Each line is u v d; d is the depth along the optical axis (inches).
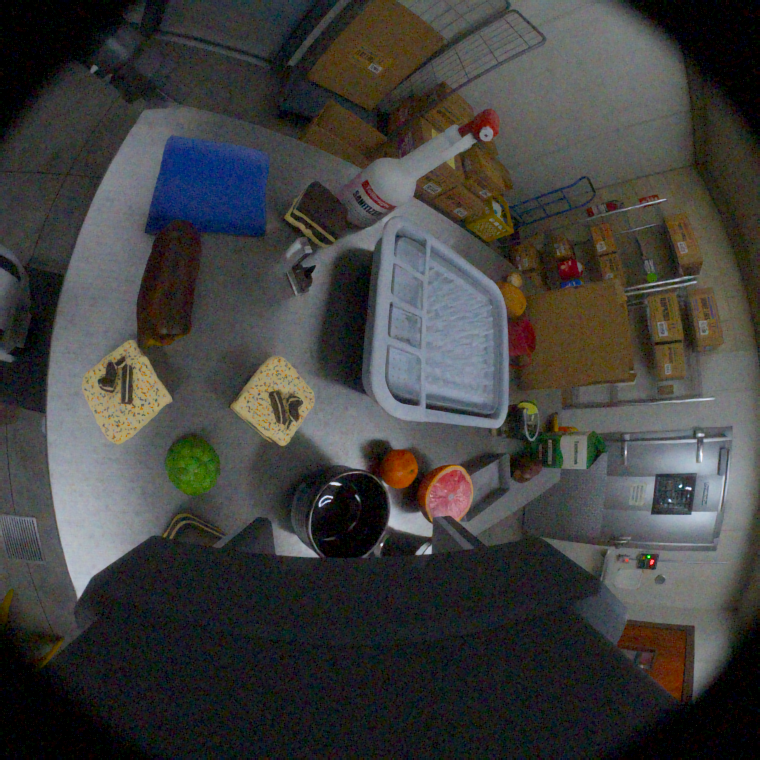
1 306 9.53
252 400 12.11
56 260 25.71
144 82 7.66
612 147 65.01
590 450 27.29
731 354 53.22
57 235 25.20
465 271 21.98
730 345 53.47
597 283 24.42
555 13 25.31
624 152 64.85
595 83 42.43
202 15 26.99
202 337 12.23
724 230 49.61
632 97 40.95
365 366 16.16
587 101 50.25
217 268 12.75
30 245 21.86
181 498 10.86
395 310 17.37
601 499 85.46
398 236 18.40
